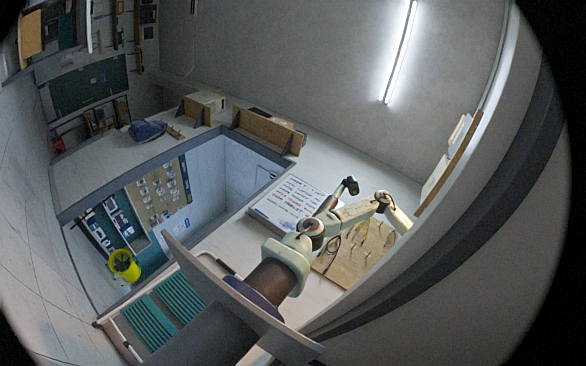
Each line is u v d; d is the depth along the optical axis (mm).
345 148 2522
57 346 267
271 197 1736
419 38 1459
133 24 3119
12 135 653
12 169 570
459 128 1267
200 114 2387
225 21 2682
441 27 1245
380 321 360
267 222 1480
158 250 3848
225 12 2589
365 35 1788
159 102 4838
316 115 2666
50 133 2588
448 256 172
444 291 230
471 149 154
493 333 169
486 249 166
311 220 550
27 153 934
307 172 2062
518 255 129
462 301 211
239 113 2445
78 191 1444
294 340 219
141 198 2957
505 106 105
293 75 2565
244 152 3887
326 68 2261
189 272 383
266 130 2329
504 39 751
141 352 730
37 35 626
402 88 1847
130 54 3444
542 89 57
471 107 1428
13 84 710
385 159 2359
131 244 3098
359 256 1386
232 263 1271
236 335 310
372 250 1432
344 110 2399
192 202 4133
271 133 2307
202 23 2939
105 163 1775
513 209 106
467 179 163
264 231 1493
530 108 80
